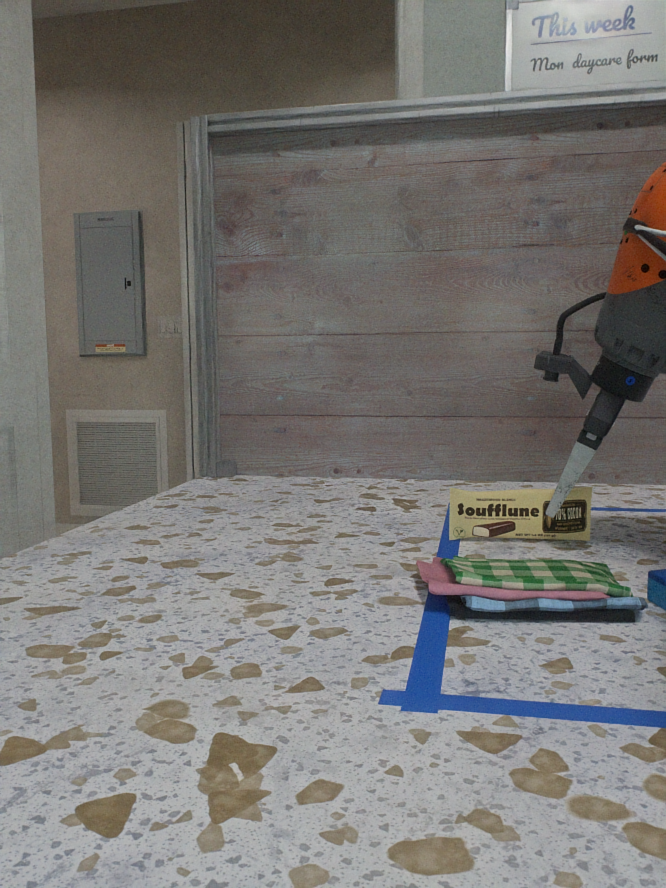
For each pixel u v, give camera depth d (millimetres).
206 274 1376
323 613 668
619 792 392
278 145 1355
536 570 728
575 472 850
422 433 1356
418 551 872
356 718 475
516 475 1330
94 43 4072
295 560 840
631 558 833
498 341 1313
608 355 826
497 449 1332
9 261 2144
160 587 747
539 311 1294
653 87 1196
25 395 2225
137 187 4106
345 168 1335
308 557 851
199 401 1404
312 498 1197
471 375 1328
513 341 1307
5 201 2122
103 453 4334
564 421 1304
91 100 4109
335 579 768
